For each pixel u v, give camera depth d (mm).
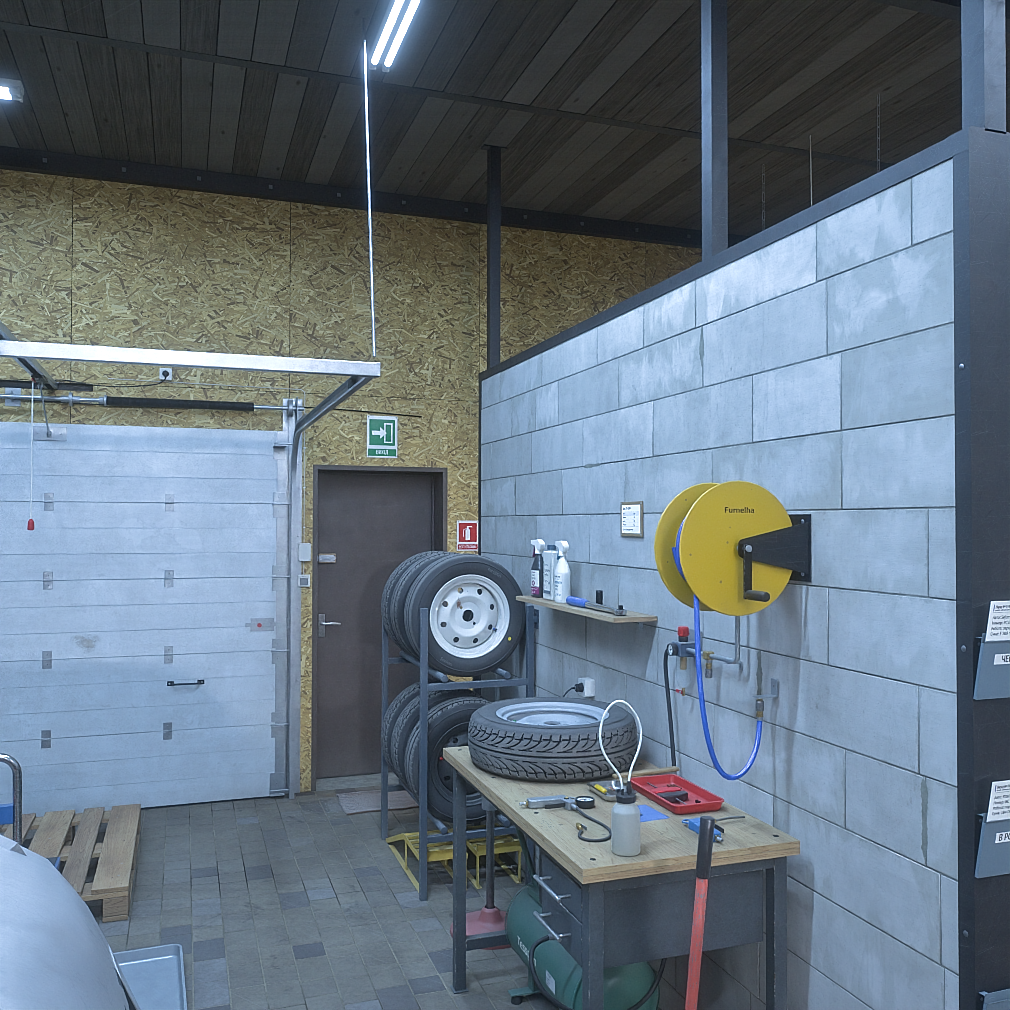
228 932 3764
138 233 5463
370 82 4187
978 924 1912
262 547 5605
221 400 5600
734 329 2770
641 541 3320
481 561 4294
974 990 1908
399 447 5955
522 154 5279
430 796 4168
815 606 2403
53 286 5309
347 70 4083
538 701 3364
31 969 404
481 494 5104
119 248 5427
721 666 2820
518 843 4280
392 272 5960
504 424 4749
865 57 3957
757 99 4352
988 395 1946
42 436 5217
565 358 3998
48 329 5296
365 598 6125
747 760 2688
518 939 3143
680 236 6578
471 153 5265
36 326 5276
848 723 2282
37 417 5269
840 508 2315
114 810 4887
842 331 2314
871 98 4339
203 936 3723
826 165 5440
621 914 2294
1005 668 1922
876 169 5489
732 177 5623
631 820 2262
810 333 2433
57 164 5261
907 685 2097
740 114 4516
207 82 4422
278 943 3662
